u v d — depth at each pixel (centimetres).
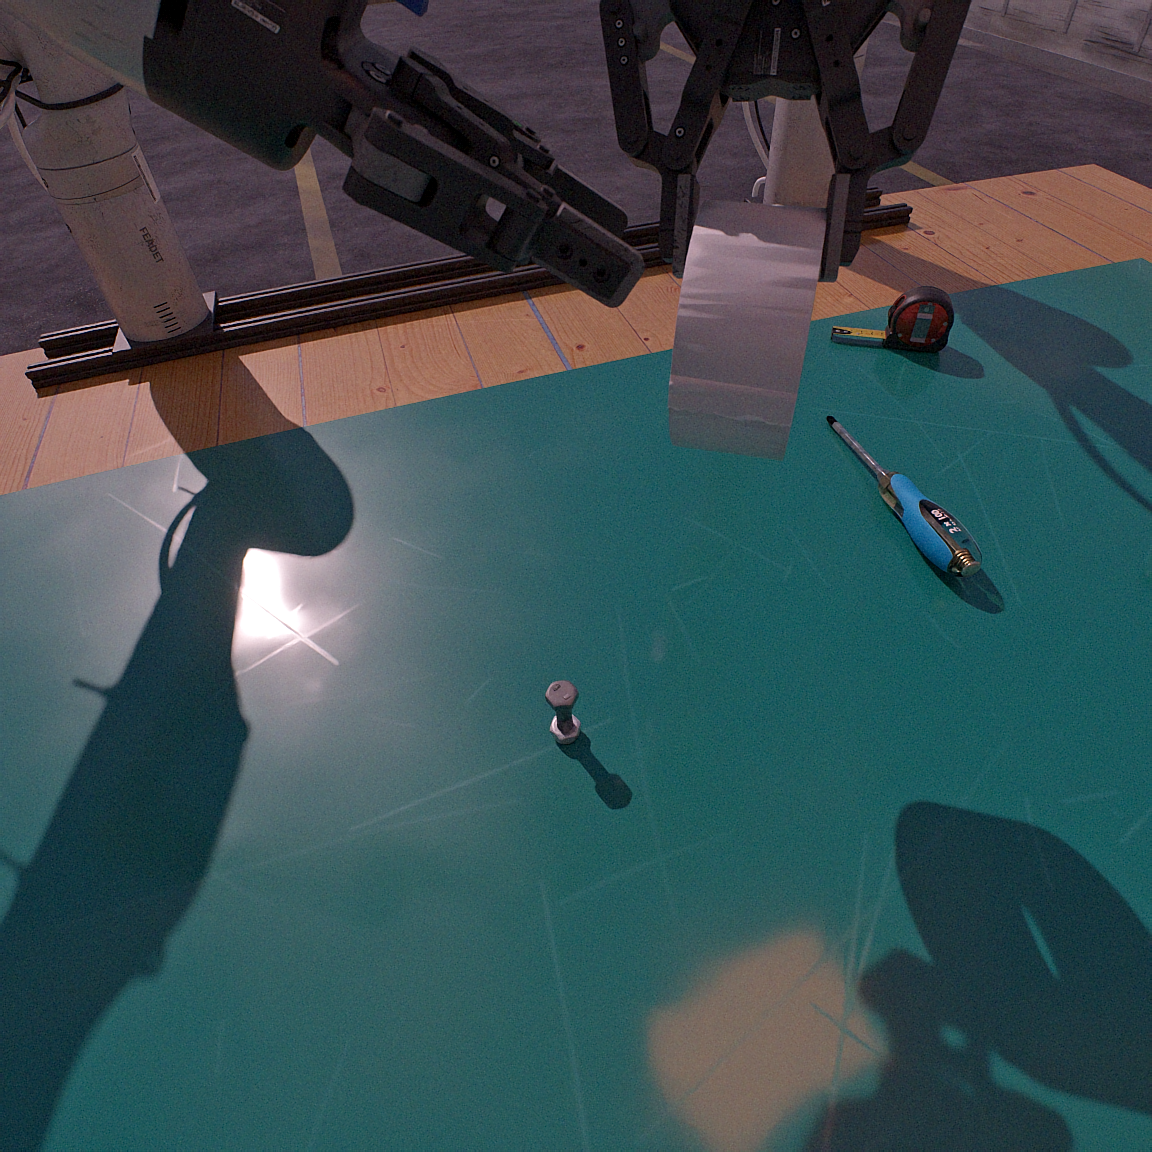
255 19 20.1
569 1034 32.9
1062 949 34.3
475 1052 32.6
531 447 63.0
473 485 59.8
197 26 20.0
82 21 20.0
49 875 38.8
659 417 65.2
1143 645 46.1
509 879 37.9
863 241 89.0
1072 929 34.9
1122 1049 31.3
